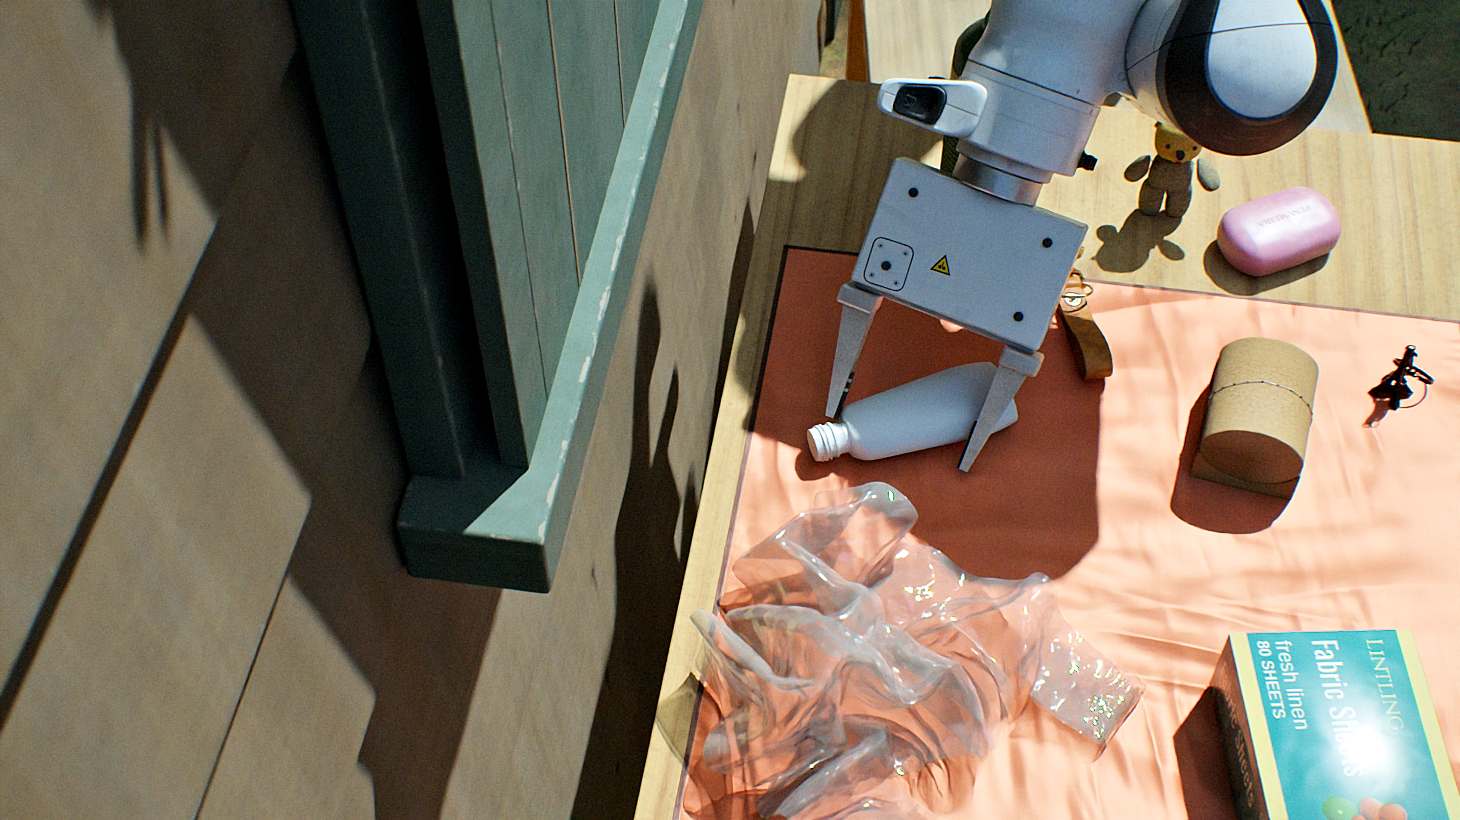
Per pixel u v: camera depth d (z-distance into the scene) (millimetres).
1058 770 1062
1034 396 1231
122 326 475
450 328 698
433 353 685
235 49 528
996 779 1059
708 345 1732
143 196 481
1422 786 988
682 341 1548
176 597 539
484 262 654
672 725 1082
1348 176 1357
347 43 567
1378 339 1260
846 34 2673
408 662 815
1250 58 1014
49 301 439
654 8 917
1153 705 1087
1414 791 986
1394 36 2662
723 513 1175
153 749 532
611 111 836
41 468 441
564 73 729
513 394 714
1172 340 1260
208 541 558
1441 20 2683
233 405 568
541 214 718
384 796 796
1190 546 1156
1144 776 1059
